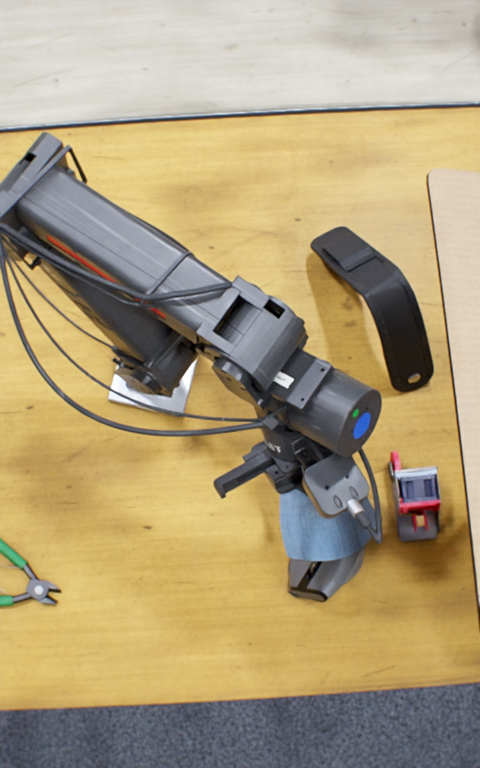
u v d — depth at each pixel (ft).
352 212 4.706
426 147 4.775
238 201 4.719
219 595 4.348
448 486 4.442
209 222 4.698
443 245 2.903
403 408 4.515
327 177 4.743
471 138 4.785
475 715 6.636
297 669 4.282
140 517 4.418
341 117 4.807
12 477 4.455
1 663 4.288
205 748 6.601
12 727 6.628
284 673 4.279
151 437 4.491
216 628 4.319
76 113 4.817
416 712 6.644
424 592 4.347
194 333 3.203
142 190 4.732
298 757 6.587
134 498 4.435
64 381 4.544
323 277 4.641
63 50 4.889
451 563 4.372
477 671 4.275
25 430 4.499
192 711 6.652
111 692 4.263
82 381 4.544
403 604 4.337
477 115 4.810
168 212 4.709
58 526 4.411
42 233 3.285
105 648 4.302
